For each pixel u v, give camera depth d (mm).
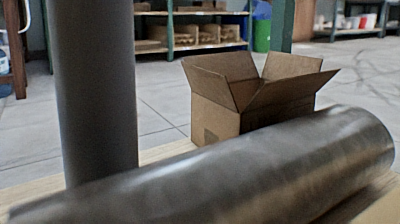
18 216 190
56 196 213
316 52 2821
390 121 1023
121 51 315
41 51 2367
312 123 350
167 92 1412
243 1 3497
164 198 217
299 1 3520
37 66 2105
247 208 236
